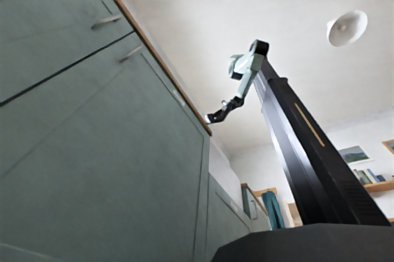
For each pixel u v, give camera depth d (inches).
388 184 71.54
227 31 77.14
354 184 18.67
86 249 11.32
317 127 26.14
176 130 27.22
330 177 19.59
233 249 14.10
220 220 29.75
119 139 16.80
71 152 12.58
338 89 91.27
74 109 13.73
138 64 24.28
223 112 43.71
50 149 11.50
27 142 10.45
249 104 100.95
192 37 79.71
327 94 93.54
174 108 29.23
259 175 109.80
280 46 79.66
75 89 14.41
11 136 9.91
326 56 81.10
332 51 79.53
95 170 13.67
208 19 74.65
